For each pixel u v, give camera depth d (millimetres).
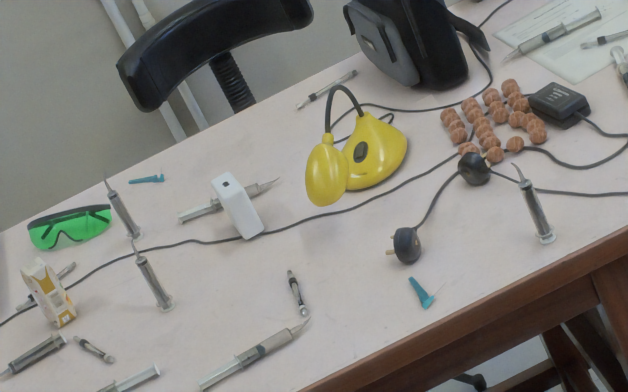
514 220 2075
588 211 2018
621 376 2412
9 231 2734
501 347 2021
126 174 2728
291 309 2124
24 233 2701
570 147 2172
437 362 2010
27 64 3366
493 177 2192
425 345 1959
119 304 2341
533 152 2203
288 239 2290
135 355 2196
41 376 2258
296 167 2475
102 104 3437
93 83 3413
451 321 1953
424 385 2020
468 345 2009
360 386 1964
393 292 2052
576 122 2219
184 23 3179
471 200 2164
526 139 2242
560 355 3003
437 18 2408
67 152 3465
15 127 3417
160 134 3493
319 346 2019
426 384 2020
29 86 3386
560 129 2225
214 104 3490
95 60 3393
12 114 3404
